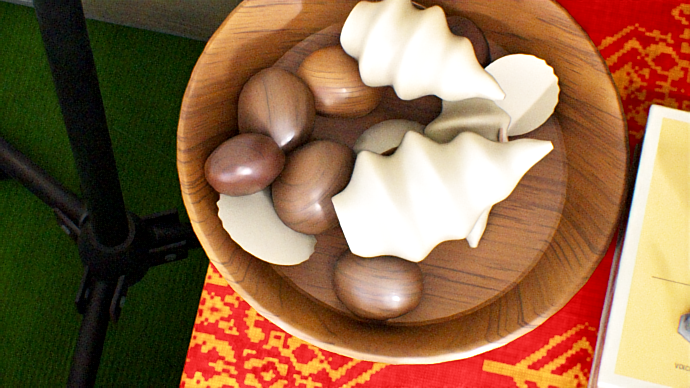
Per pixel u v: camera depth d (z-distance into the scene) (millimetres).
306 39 830
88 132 1210
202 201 784
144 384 1545
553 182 808
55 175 1607
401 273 770
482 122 785
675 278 753
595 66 803
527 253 798
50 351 1554
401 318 787
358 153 809
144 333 1559
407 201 755
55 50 1102
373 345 763
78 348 1431
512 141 772
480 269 795
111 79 1637
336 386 786
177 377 1547
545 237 800
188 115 793
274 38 822
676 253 756
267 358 790
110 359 1552
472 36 807
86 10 1658
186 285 1574
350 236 762
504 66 807
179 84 1636
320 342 759
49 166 1609
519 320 766
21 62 1642
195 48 1648
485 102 794
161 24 1651
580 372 788
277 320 763
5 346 1555
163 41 1650
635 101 830
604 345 745
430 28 778
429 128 795
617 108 795
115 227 1370
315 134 815
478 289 792
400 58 777
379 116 818
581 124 808
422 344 766
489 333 765
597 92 802
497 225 802
